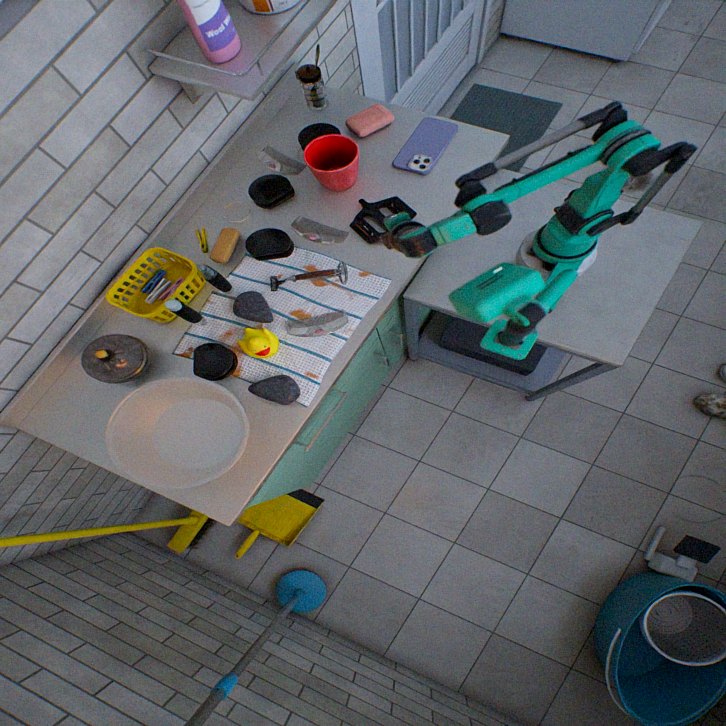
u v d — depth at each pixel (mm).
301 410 934
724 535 1573
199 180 1030
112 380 926
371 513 1691
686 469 1634
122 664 1045
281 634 1449
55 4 630
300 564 1670
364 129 1055
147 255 976
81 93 724
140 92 807
